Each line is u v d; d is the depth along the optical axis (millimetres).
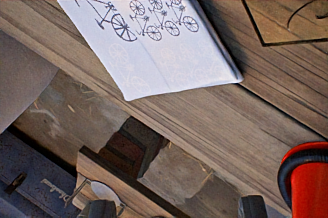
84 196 1790
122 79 711
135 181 1578
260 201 259
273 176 695
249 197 262
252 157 692
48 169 3446
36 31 770
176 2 560
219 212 2916
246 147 685
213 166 753
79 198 1823
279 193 712
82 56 749
